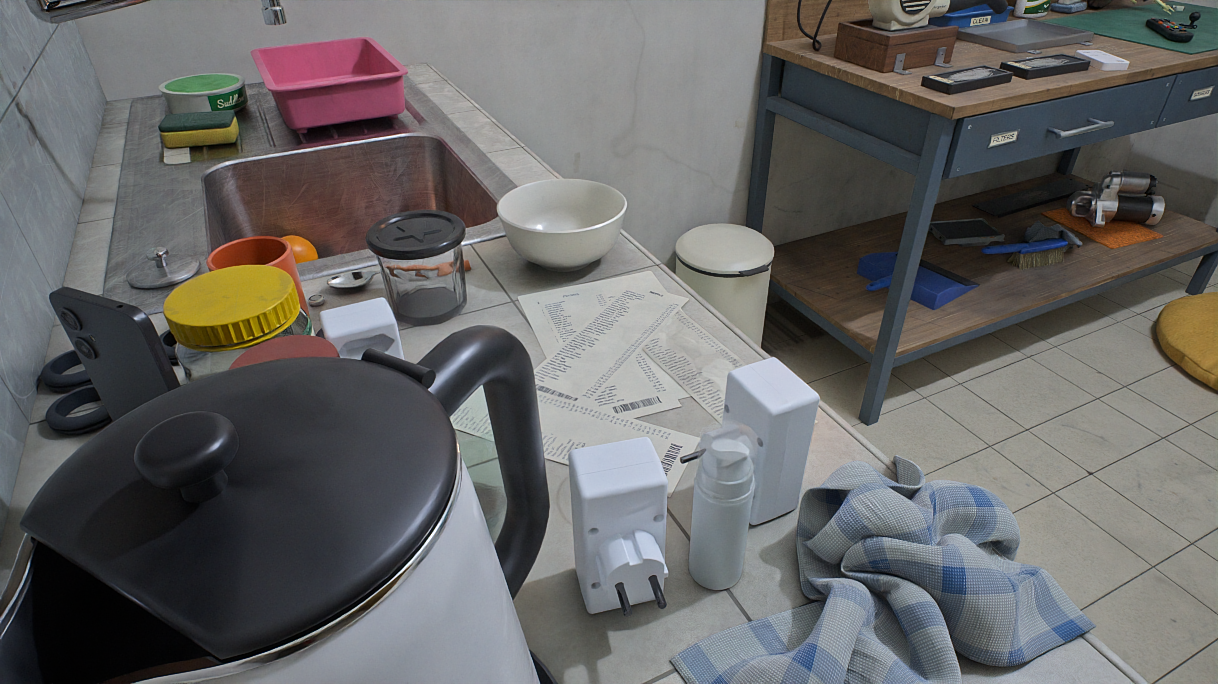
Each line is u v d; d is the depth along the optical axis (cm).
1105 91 162.1
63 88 102.5
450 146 110.5
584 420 58.7
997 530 47.3
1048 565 155.2
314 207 114.2
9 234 66.5
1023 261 213.6
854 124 172.7
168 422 20.3
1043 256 217.8
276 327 54.6
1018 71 159.3
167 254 77.7
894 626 41.7
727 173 206.3
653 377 63.3
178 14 131.2
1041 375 209.6
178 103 122.0
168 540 19.6
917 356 185.5
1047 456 182.3
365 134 117.2
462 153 108.0
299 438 22.6
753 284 189.2
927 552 40.4
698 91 188.3
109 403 48.1
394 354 53.5
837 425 58.2
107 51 129.3
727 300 189.9
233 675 18.0
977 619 40.0
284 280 56.9
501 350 31.0
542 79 167.9
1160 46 180.3
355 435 22.8
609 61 173.0
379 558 19.5
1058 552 158.0
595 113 178.3
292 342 49.5
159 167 104.2
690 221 209.1
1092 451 183.7
